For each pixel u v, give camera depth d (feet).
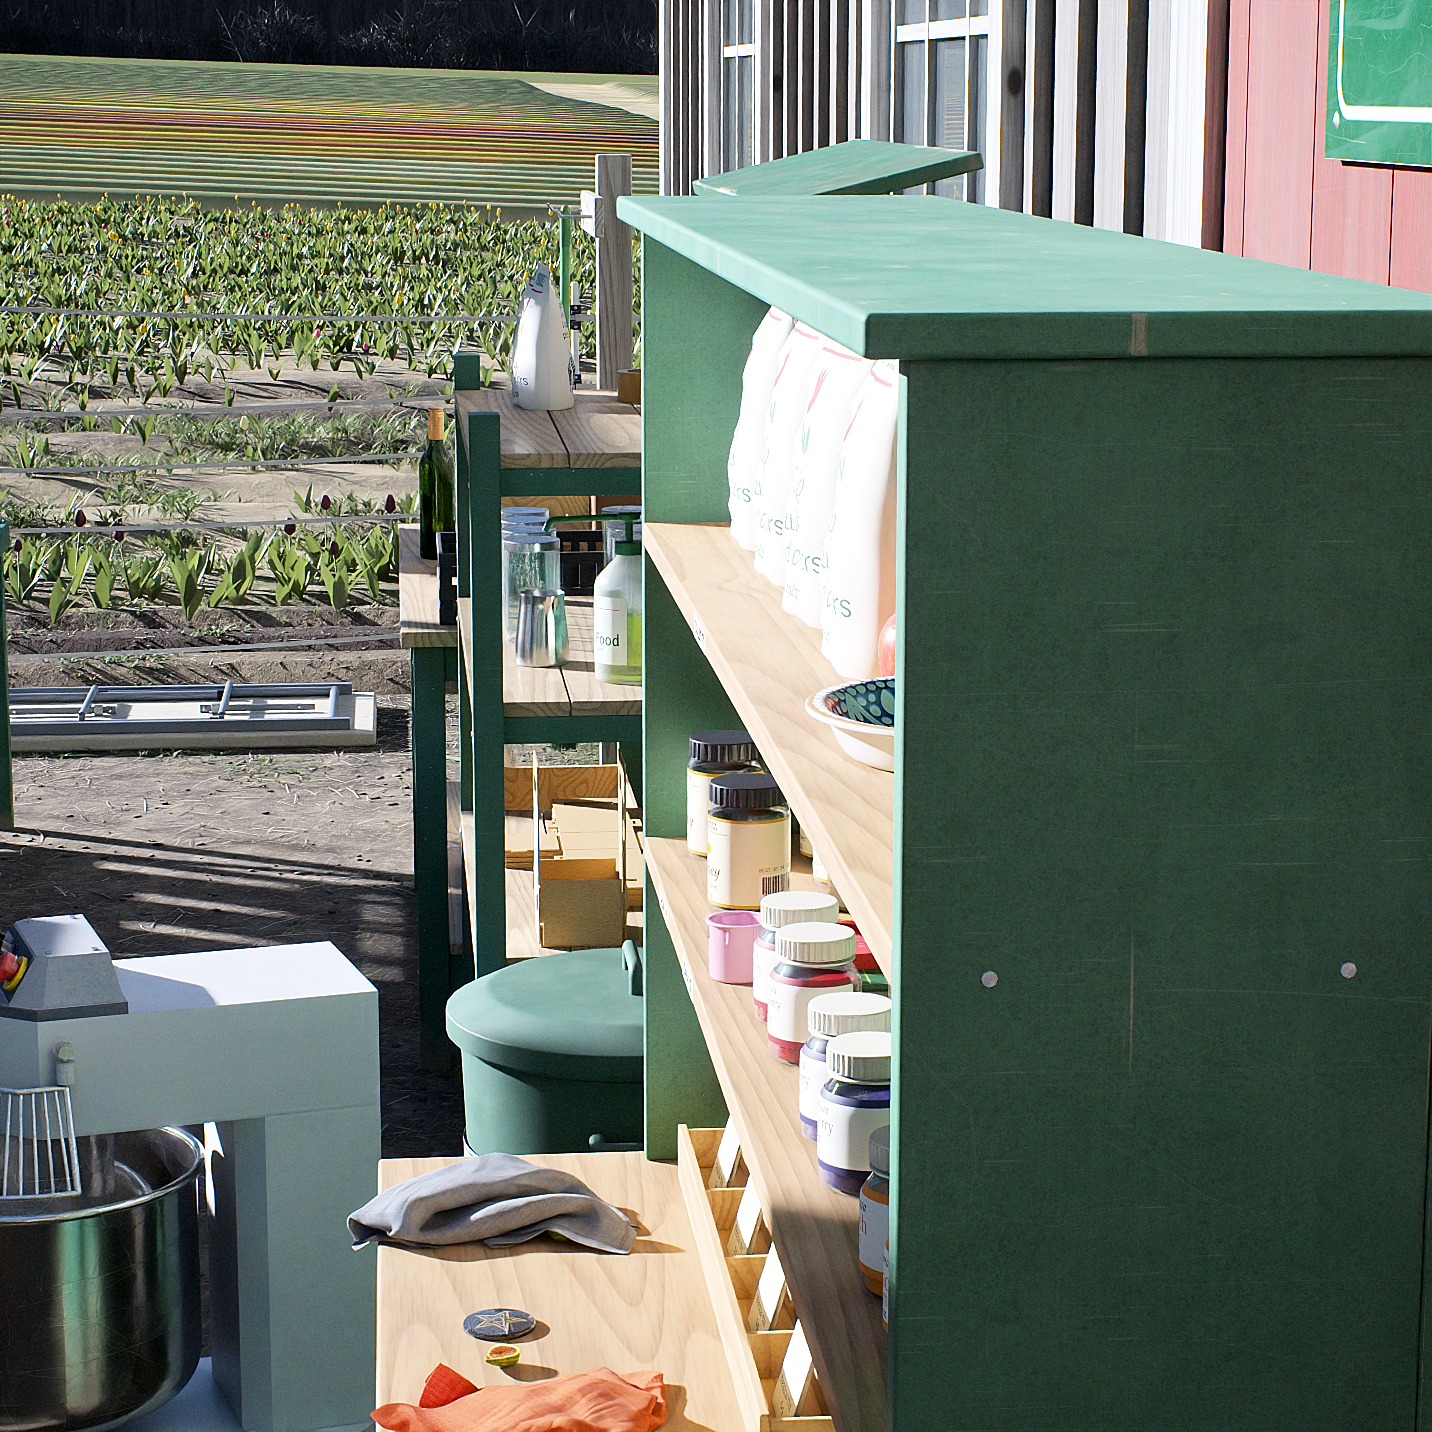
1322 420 4.642
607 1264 8.962
